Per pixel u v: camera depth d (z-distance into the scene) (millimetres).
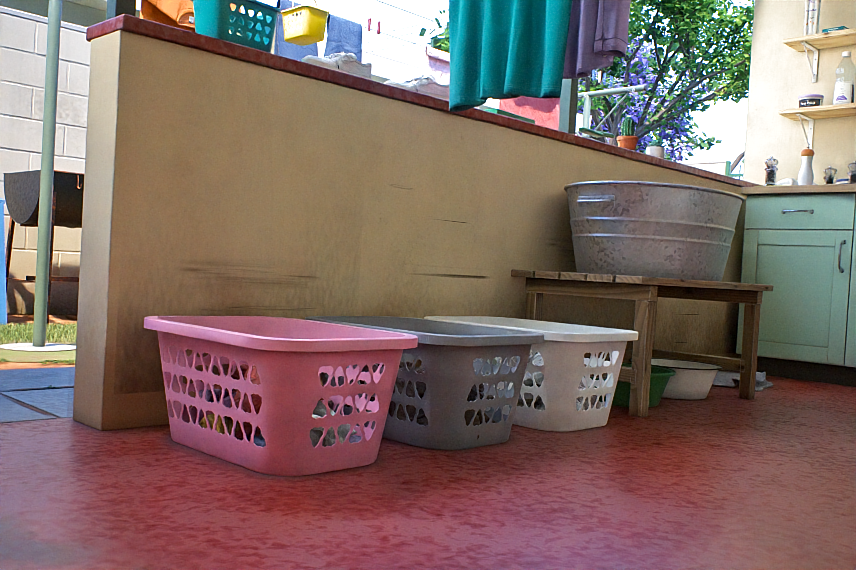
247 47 2131
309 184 2308
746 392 3136
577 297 3251
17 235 5048
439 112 2653
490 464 1825
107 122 1942
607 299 3402
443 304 2717
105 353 1926
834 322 3792
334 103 2354
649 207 2698
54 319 4907
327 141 2344
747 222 4083
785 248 3960
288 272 2275
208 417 1850
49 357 3178
